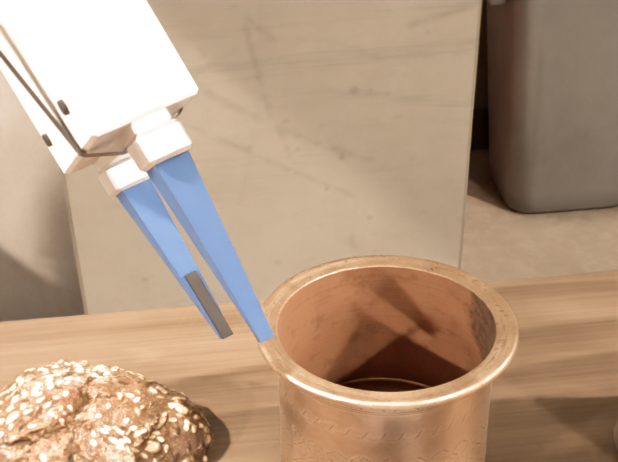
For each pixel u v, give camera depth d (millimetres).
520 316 703
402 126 930
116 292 990
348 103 911
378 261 593
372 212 976
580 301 715
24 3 397
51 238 1501
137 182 493
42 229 1491
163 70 408
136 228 954
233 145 919
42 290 1548
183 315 707
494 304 562
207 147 917
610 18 1822
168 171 410
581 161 2001
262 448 613
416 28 880
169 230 495
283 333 571
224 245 421
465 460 558
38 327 699
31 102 479
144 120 407
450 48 894
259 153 927
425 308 599
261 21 860
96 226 947
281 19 861
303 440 553
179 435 593
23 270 1525
